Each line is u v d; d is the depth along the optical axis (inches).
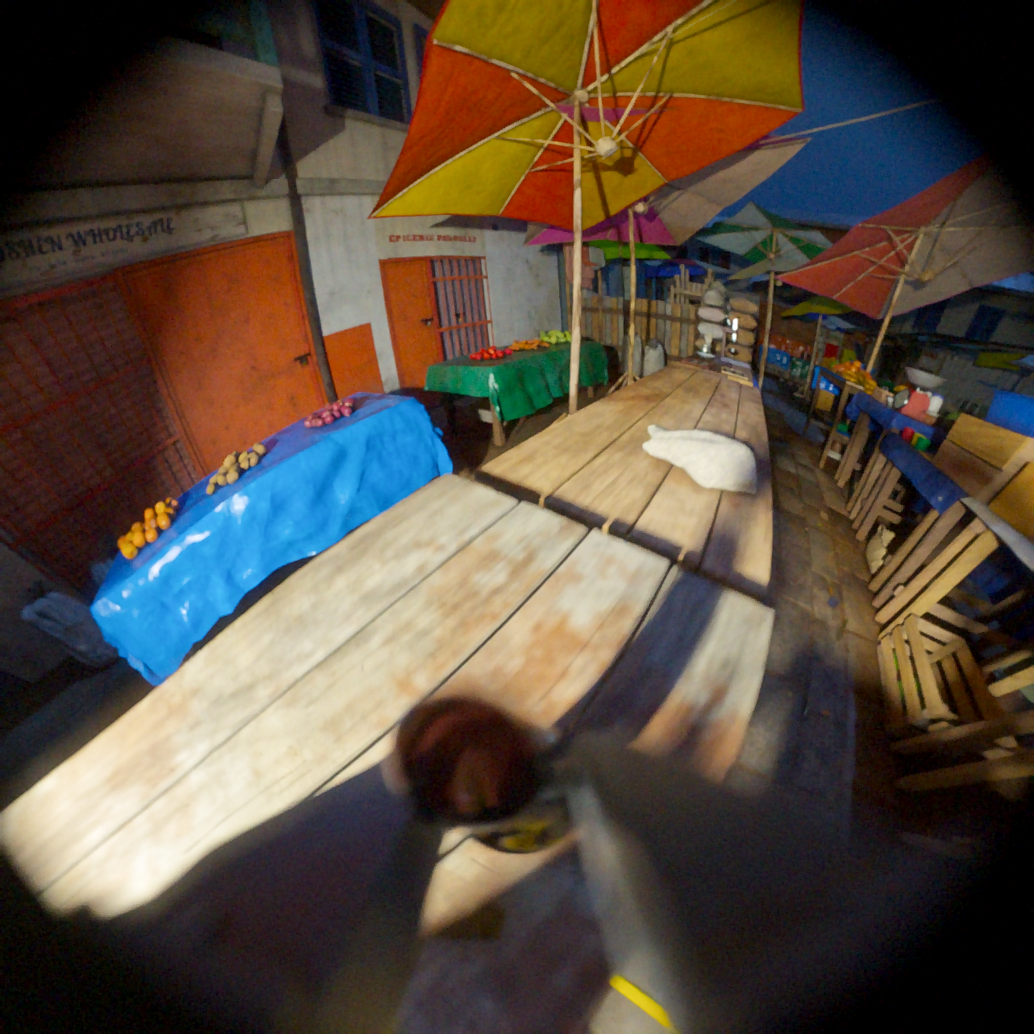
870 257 34.52
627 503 18.77
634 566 13.24
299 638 11.14
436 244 89.56
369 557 15.07
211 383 55.49
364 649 10.85
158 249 24.73
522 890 4.09
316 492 45.01
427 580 13.63
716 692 8.11
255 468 40.78
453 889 4.10
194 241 30.17
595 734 2.86
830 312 95.44
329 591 13.34
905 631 21.19
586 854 4.81
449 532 16.14
